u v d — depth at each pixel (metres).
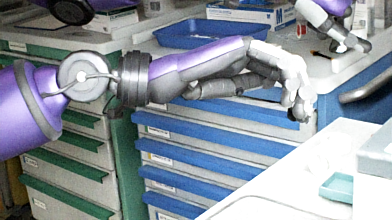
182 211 1.625
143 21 1.797
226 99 1.436
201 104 1.447
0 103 0.865
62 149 2.006
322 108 1.291
